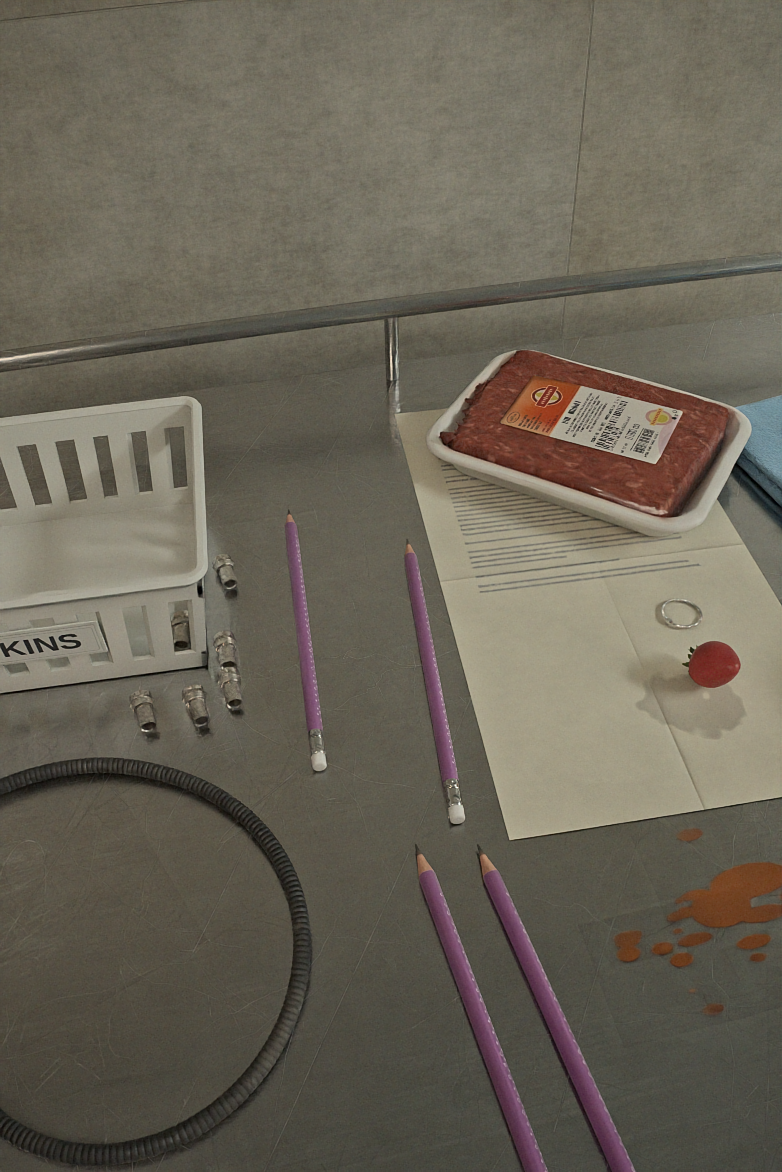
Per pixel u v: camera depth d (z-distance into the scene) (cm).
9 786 45.3
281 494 61.3
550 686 49.6
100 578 55.6
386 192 72.4
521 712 48.4
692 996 38.1
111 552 57.2
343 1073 36.4
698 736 47.1
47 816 44.8
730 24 69.0
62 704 49.6
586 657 50.9
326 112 67.6
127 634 48.1
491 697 49.2
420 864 42.1
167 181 68.4
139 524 58.9
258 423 66.8
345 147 69.5
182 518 59.2
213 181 69.1
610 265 80.6
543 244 78.0
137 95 64.1
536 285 67.4
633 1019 37.5
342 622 53.2
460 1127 34.9
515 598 54.1
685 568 55.5
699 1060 36.3
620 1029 37.3
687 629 52.1
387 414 67.2
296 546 56.8
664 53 69.5
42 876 42.6
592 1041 37.0
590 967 39.1
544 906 41.1
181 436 66.0
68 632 46.9
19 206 67.3
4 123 63.5
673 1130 34.6
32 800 45.5
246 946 40.1
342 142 69.2
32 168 65.8
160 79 63.8
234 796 45.4
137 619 53.2
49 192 67.1
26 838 44.0
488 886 41.3
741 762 45.9
